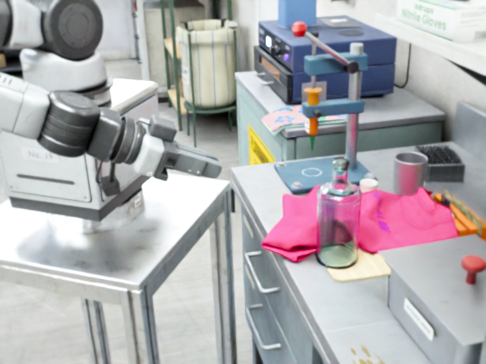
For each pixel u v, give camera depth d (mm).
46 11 994
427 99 1781
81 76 1052
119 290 1035
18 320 2389
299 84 1696
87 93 1059
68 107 820
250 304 1518
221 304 1481
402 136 1634
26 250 1122
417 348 890
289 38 1726
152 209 1256
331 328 936
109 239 1150
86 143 862
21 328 2344
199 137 4145
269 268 1264
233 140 4076
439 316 797
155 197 1306
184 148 934
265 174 1457
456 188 1360
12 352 2220
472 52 1061
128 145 866
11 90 805
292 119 1596
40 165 1087
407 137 1639
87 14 1042
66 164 1066
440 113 1634
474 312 803
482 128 1474
